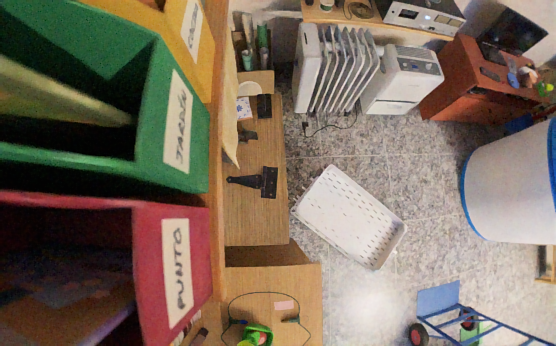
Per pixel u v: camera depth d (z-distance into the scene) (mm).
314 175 1391
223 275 209
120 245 201
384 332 1204
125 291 107
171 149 133
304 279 554
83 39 94
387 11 704
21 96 51
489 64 883
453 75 1052
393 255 1295
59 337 54
